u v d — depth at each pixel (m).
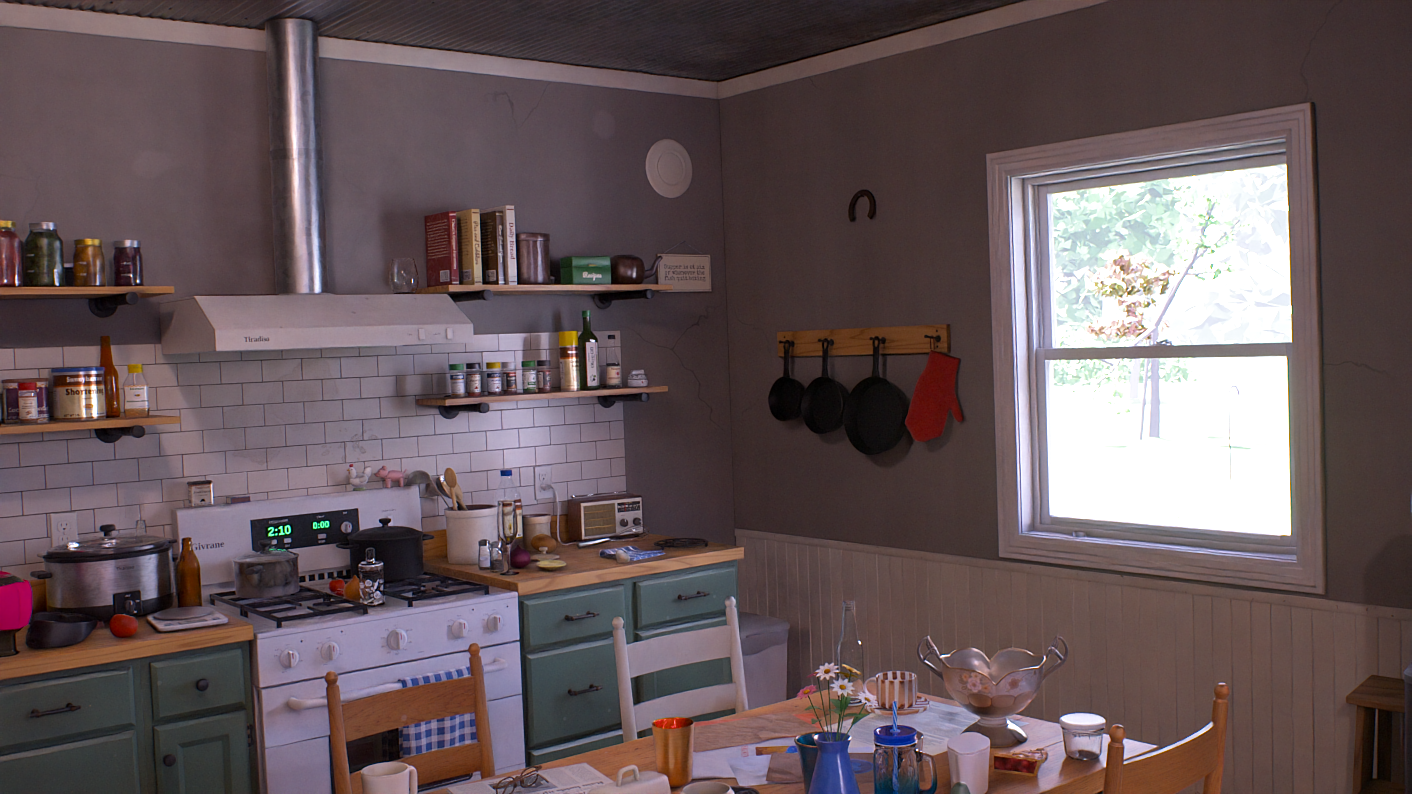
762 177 5.000
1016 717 2.862
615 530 4.661
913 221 4.442
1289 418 3.546
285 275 3.931
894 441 4.436
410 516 4.276
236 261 4.001
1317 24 3.364
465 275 4.316
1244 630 3.599
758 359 5.065
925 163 4.390
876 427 4.549
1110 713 3.939
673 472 5.030
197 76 3.926
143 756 3.240
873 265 4.590
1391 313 3.259
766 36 4.415
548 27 4.188
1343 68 3.319
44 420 3.548
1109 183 3.983
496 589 3.914
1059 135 3.984
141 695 3.239
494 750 3.810
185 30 3.887
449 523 4.258
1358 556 3.349
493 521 4.282
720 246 5.174
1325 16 3.347
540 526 4.501
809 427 4.740
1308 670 3.463
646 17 4.111
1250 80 3.512
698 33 4.334
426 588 4.041
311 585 4.090
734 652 3.279
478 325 4.516
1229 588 3.627
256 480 4.036
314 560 4.069
